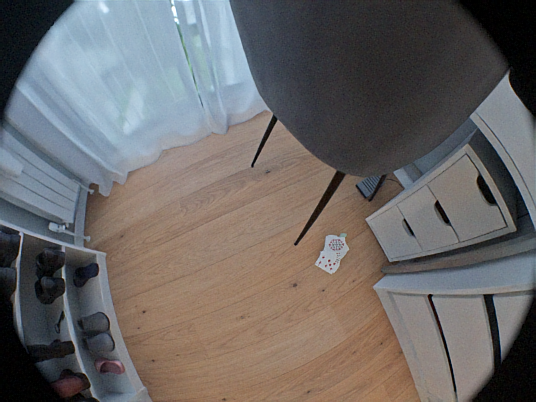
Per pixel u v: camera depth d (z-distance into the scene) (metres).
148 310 0.523
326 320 0.524
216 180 0.780
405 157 0.180
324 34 0.086
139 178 0.803
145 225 0.685
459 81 0.050
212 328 0.514
